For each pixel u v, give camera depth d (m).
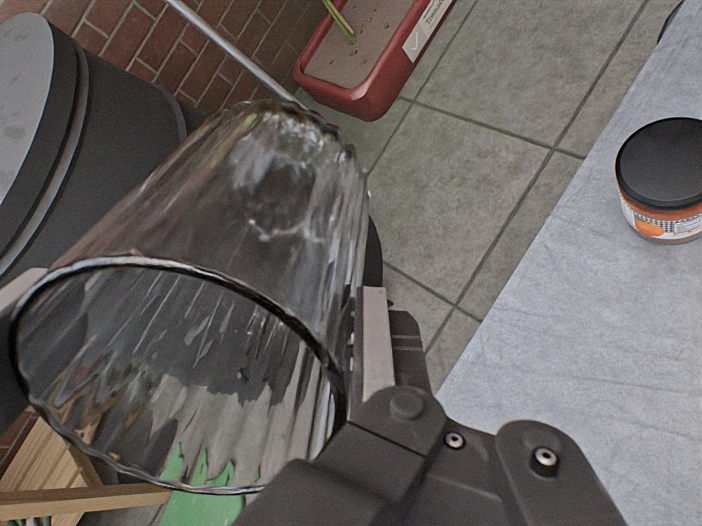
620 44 1.218
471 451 0.075
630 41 1.208
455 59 1.459
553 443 0.069
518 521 0.061
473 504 0.070
